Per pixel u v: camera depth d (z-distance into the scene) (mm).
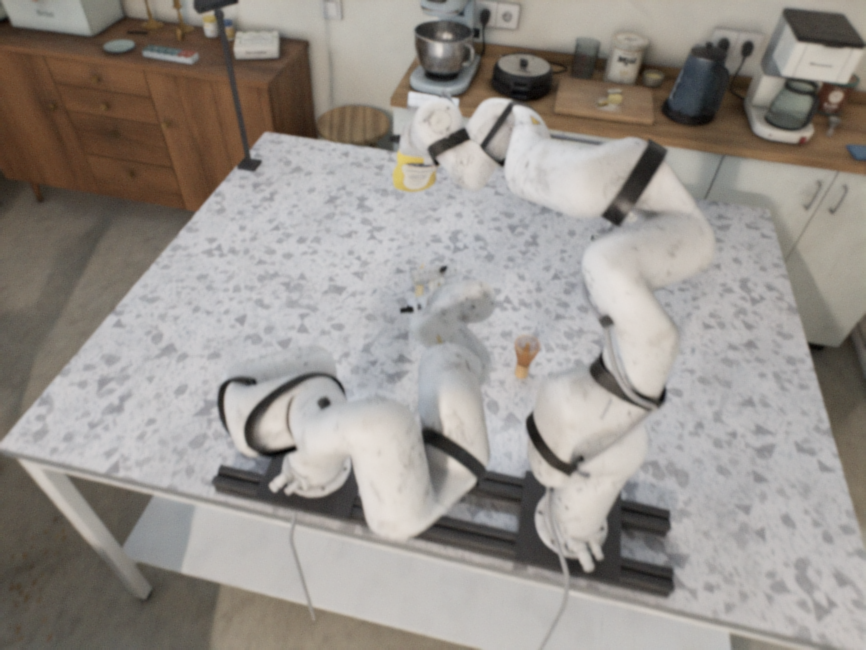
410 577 1652
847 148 2027
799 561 1100
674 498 1178
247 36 2472
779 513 1165
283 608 1803
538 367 1397
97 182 2864
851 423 2356
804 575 1082
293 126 2618
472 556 1083
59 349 2462
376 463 664
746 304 1573
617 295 671
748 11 2160
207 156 2610
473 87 2242
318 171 1930
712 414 1322
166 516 1746
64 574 1847
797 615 1034
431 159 956
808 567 1093
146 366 1355
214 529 1725
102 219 3064
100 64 2410
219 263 1605
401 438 663
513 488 1135
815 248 2217
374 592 1621
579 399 755
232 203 1793
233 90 1748
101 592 1814
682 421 1306
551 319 1507
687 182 2150
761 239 1770
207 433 1240
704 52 1986
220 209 1770
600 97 2176
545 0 2282
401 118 2225
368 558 1684
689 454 1249
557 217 1807
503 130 926
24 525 1948
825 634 1014
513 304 1539
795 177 2051
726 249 1730
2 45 2440
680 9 2203
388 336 1446
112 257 2866
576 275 1627
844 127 2135
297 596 1606
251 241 1674
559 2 2276
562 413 760
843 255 2212
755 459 1247
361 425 654
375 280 1582
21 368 2387
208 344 1407
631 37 2235
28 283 2722
